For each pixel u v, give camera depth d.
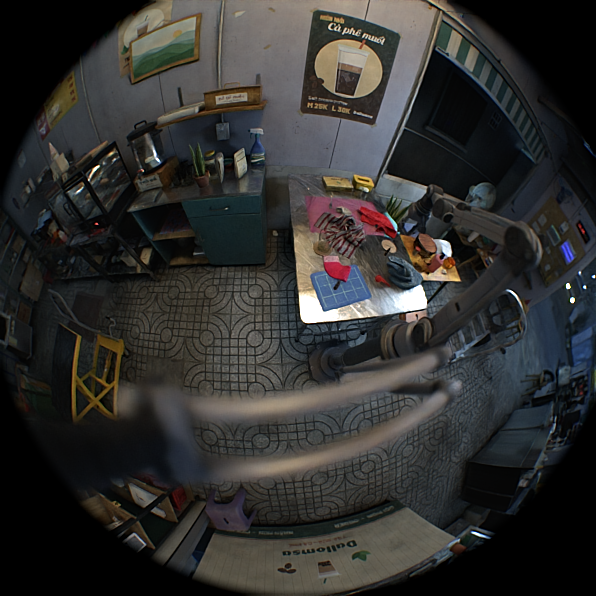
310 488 0.768
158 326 1.223
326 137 1.027
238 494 0.625
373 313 0.726
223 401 0.085
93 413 0.592
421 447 0.938
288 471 0.069
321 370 1.200
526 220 1.378
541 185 0.757
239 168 0.914
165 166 0.826
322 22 0.263
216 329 1.307
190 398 0.080
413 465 0.847
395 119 0.851
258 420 0.085
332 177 1.127
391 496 0.683
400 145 1.733
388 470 0.847
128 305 1.240
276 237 1.806
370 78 0.601
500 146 1.176
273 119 0.878
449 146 1.569
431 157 1.807
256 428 0.995
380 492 0.724
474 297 0.251
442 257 1.086
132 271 1.209
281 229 1.859
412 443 0.969
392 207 1.377
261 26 0.269
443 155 1.729
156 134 0.614
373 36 0.311
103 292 1.224
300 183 1.106
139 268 1.205
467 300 0.269
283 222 1.772
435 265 1.147
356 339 1.407
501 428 0.778
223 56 0.410
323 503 0.685
